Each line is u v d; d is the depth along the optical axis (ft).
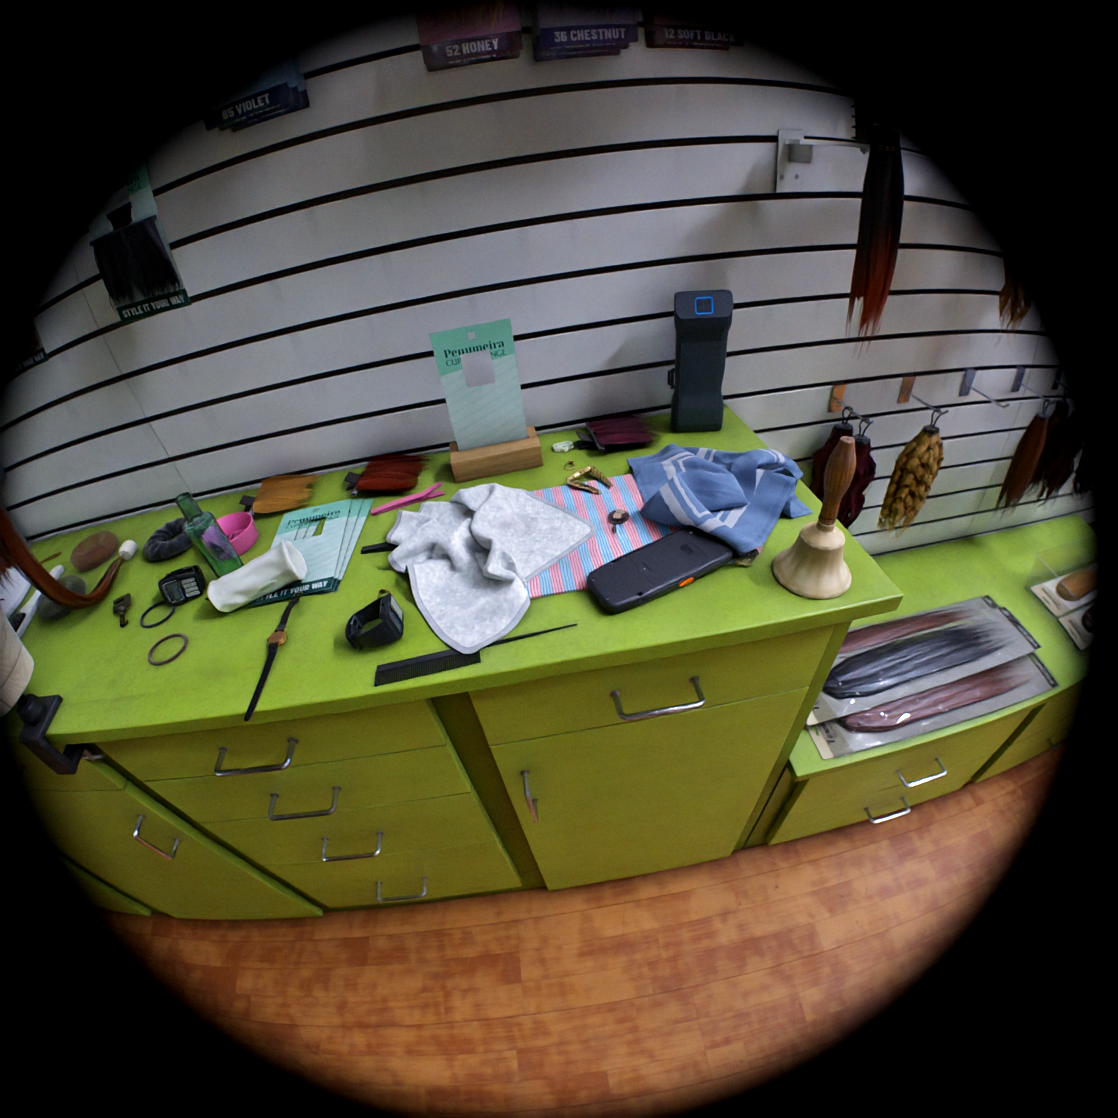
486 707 1.855
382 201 1.949
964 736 2.739
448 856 2.833
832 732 2.717
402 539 2.059
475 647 1.619
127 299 1.792
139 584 2.201
